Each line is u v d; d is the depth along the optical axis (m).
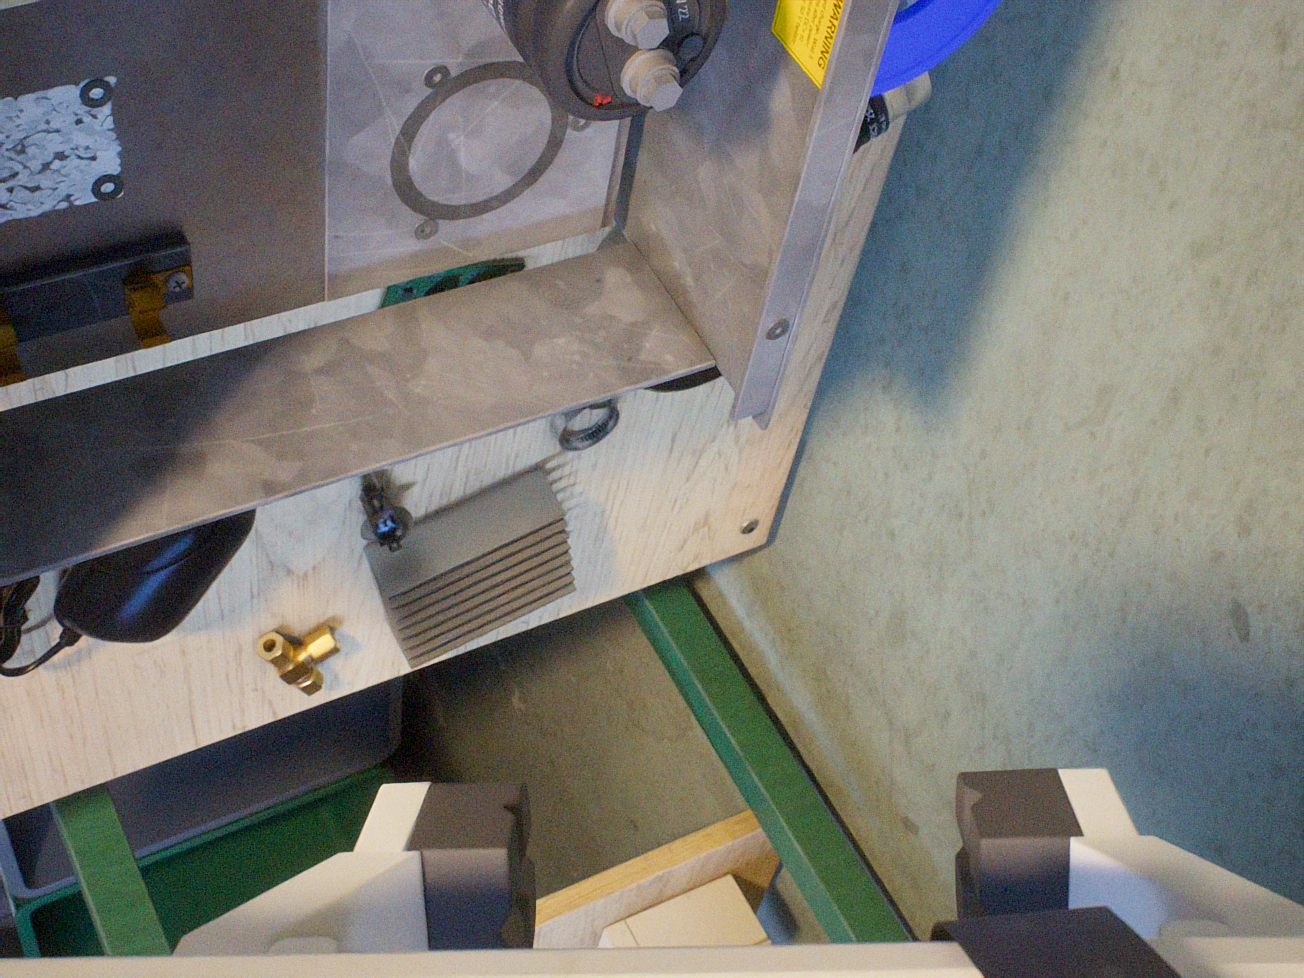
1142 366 0.700
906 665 0.931
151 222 0.499
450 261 0.570
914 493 0.875
